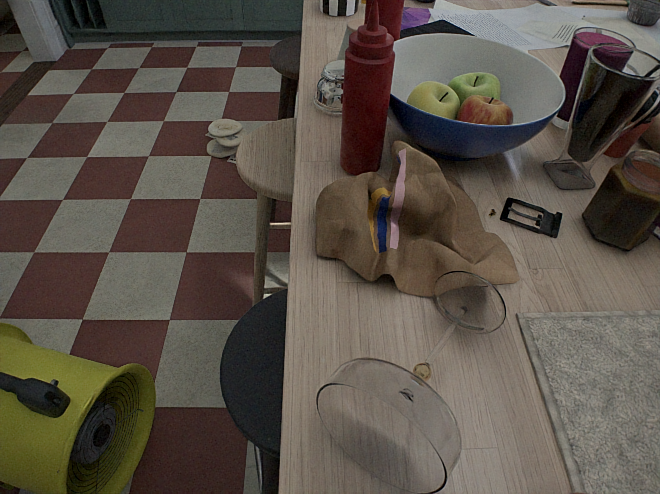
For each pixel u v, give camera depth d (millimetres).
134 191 1897
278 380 671
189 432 1226
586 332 413
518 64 616
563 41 866
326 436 349
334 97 643
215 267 1626
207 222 1781
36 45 2637
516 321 425
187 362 1370
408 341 408
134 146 2116
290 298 437
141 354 1383
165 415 1255
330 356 396
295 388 375
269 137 1093
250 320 739
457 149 518
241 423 623
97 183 1928
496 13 966
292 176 994
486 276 391
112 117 2286
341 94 640
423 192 450
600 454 337
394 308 432
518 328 420
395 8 595
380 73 460
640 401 366
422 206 455
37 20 2528
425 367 333
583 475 326
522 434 352
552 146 624
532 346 402
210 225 1770
